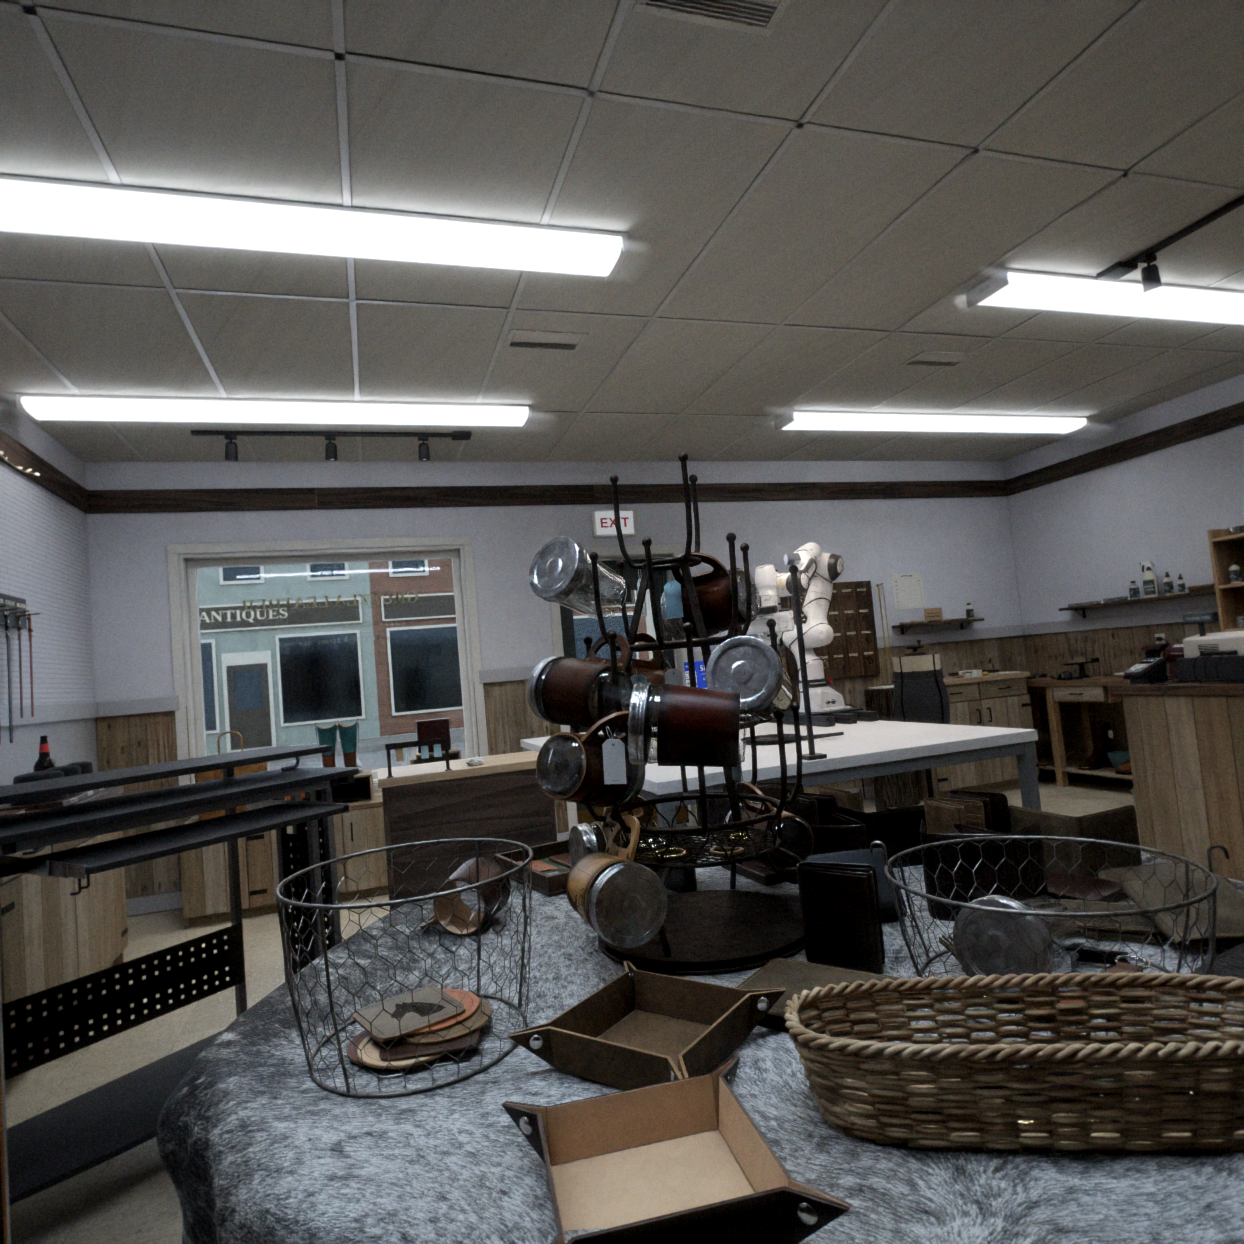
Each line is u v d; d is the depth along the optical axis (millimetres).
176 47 1819
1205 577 5298
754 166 2448
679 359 3951
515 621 5455
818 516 6273
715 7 1838
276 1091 692
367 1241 503
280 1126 630
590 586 5789
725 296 3309
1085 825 1082
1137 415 5684
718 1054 667
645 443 5391
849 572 6317
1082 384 4932
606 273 2897
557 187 2463
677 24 1878
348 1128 626
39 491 4052
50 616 4085
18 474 3815
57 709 4045
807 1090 624
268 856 4375
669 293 3265
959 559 6660
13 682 3612
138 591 4766
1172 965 792
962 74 2128
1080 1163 511
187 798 2055
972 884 960
